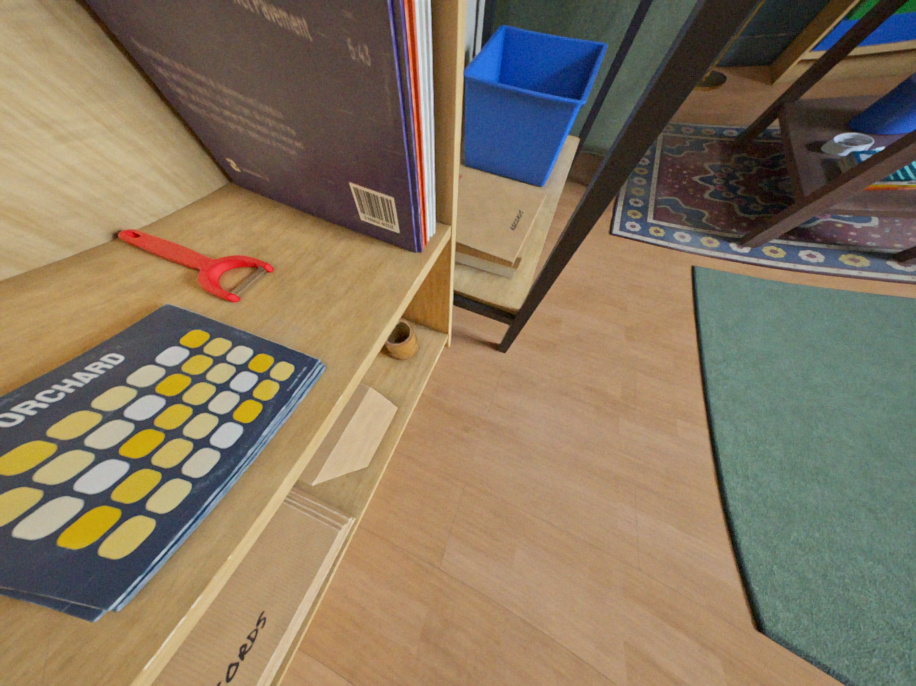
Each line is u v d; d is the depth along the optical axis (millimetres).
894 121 1072
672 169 1292
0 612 155
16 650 149
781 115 1221
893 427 713
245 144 271
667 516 580
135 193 275
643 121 227
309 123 222
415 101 194
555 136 689
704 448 657
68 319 229
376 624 470
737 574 548
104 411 187
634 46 844
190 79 243
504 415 662
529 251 666
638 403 703
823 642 518
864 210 904
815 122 1161
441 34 192
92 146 253
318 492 473
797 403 727
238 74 219
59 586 150
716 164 1309
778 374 767
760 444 668
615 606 505
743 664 496
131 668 145
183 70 240
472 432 636
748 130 1328
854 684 503
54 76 237
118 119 260
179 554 161
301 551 381
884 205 908
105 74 252
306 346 230
